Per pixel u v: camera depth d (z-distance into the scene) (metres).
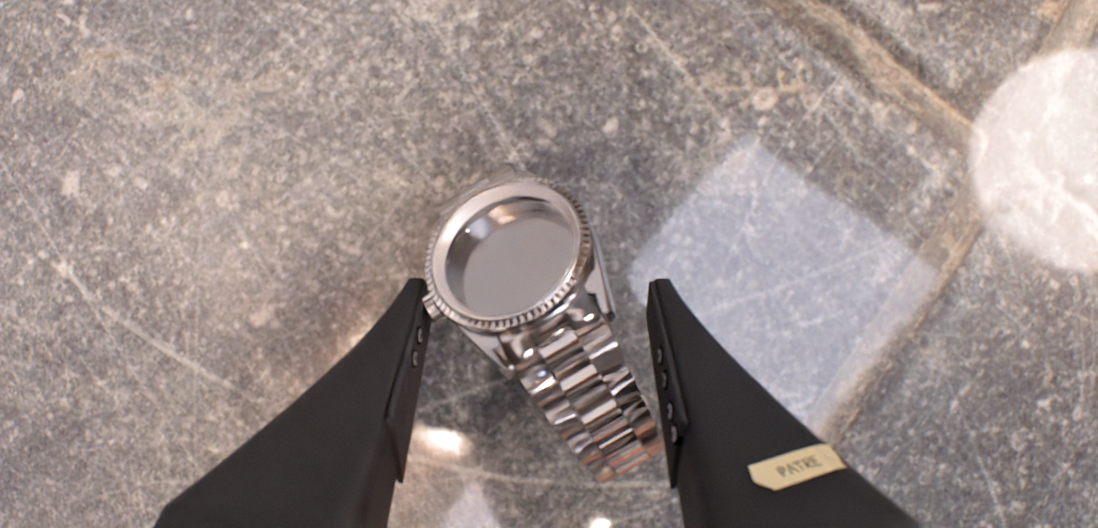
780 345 0.206
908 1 0.199
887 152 0.201
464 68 0.212
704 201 0.207
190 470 0.225
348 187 0.216
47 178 0.226
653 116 0.207
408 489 0.218
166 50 0.221
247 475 0.113
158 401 0.225
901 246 0.202
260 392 0.221
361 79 0.215
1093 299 0.196
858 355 0.204
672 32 0.206
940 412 0.202
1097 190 0.195
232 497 0.109
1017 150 0.197
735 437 0.116
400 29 0.213
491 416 0.215
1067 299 0.197
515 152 0.212
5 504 0.232
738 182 0.206
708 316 0.208
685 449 0.122
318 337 0.219
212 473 0.114
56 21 0.224
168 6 0.220
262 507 0.107
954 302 0.201
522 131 0.211
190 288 0.222
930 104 0.199
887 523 0.098
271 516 0.106
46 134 0.226
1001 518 0.201
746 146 0.205
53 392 0.228
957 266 0.200
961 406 0.201
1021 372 0.199
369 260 0.217
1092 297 0.196
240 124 0.219
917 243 0.201
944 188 0.200
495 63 0.211
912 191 0.201
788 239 0.205
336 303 0.218
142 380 0.225
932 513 0.203
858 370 0.204
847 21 0.201
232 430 0.223
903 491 0.204
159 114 0.221
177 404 0.224
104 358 0.226
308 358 0.219
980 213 0.199
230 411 0.222
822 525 0.099
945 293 0.201
